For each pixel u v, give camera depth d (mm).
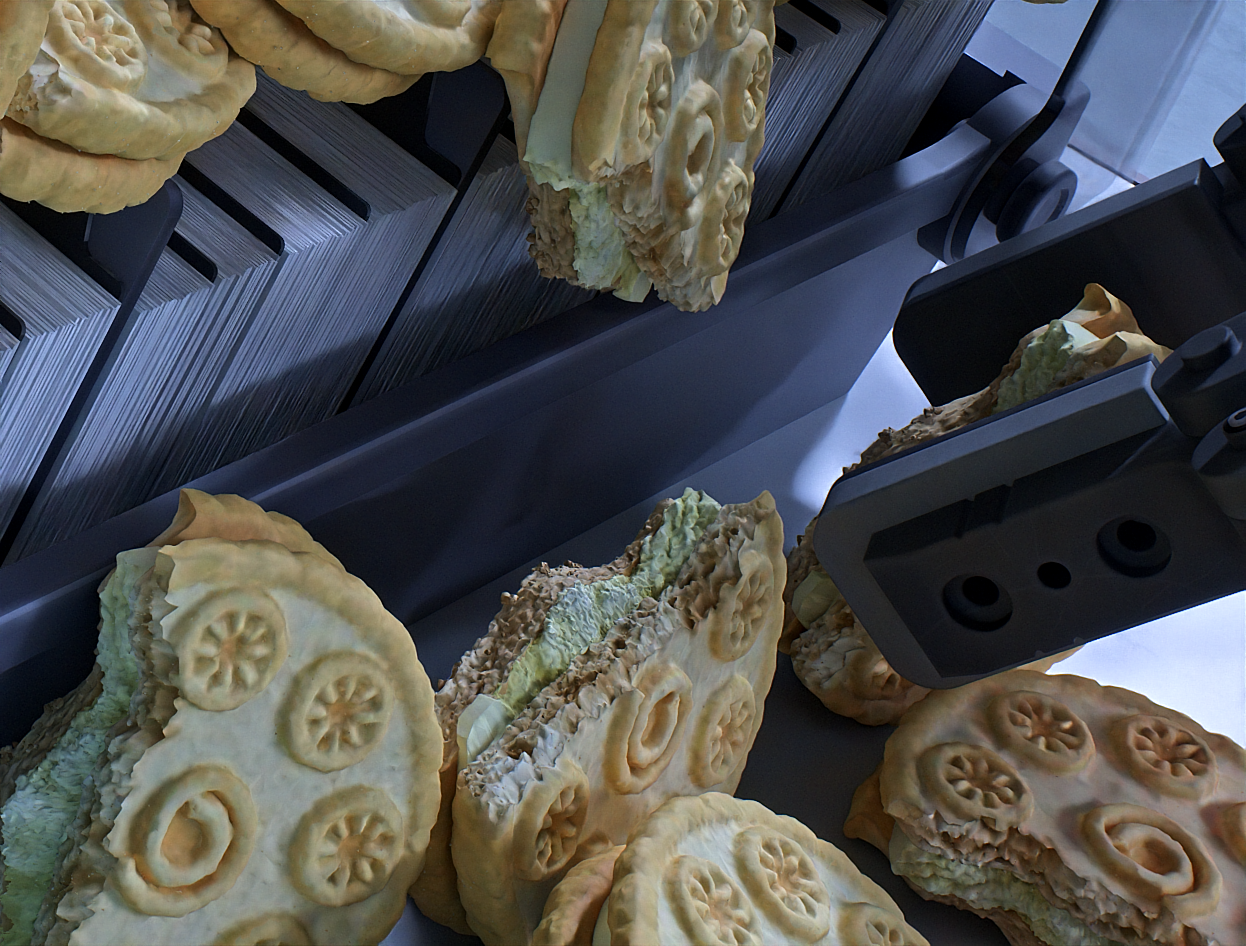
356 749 269
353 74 273
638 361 323
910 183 352
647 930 264
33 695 278
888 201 348
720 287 309
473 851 276
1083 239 341
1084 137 2101
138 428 284
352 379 309
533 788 277
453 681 283
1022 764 322
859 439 384
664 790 298
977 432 313
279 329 293
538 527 343
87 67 251
